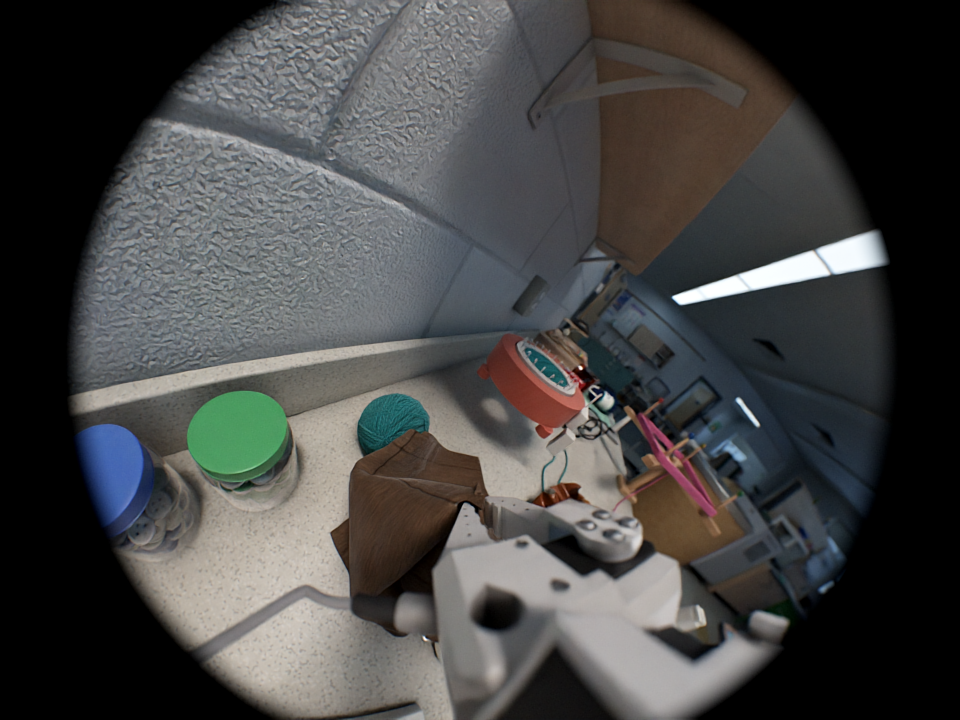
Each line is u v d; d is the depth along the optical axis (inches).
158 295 2.11
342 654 2.49
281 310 5.39
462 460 10.45
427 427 8.26
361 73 2.39
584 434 21.13
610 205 16.44
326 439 7.31
